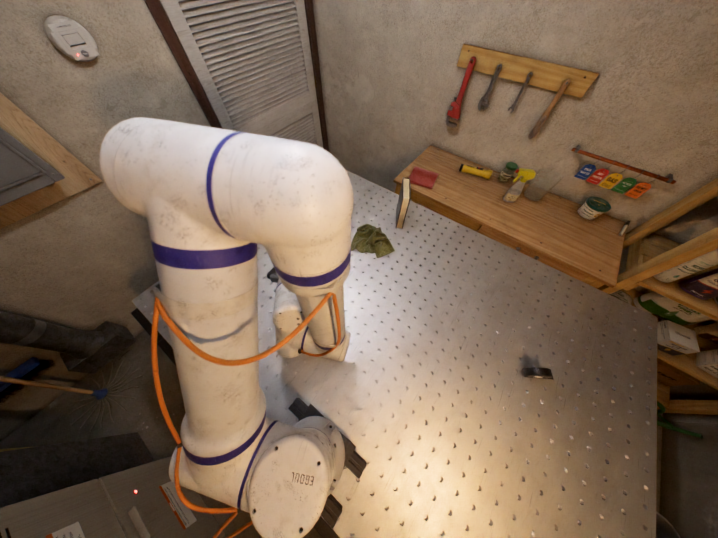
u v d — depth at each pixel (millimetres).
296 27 1501
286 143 238
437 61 1277
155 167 237
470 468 695
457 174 1448
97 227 1225
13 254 1041
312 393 800
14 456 895
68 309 1315
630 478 685
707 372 1177
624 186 1111
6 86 820
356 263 1094
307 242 254
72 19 853
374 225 1226
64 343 1263
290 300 637
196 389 364
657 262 964
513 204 1304
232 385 385
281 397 793
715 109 850
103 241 1278
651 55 856
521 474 689
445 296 1004
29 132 897
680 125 921
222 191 229
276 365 849
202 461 416
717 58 783
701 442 1264
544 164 1291
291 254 272
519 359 876
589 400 794
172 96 1188
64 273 1217
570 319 951
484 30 1083
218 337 335
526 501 657
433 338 905
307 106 1878
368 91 1651
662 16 793
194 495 1230
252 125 1600
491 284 1037
